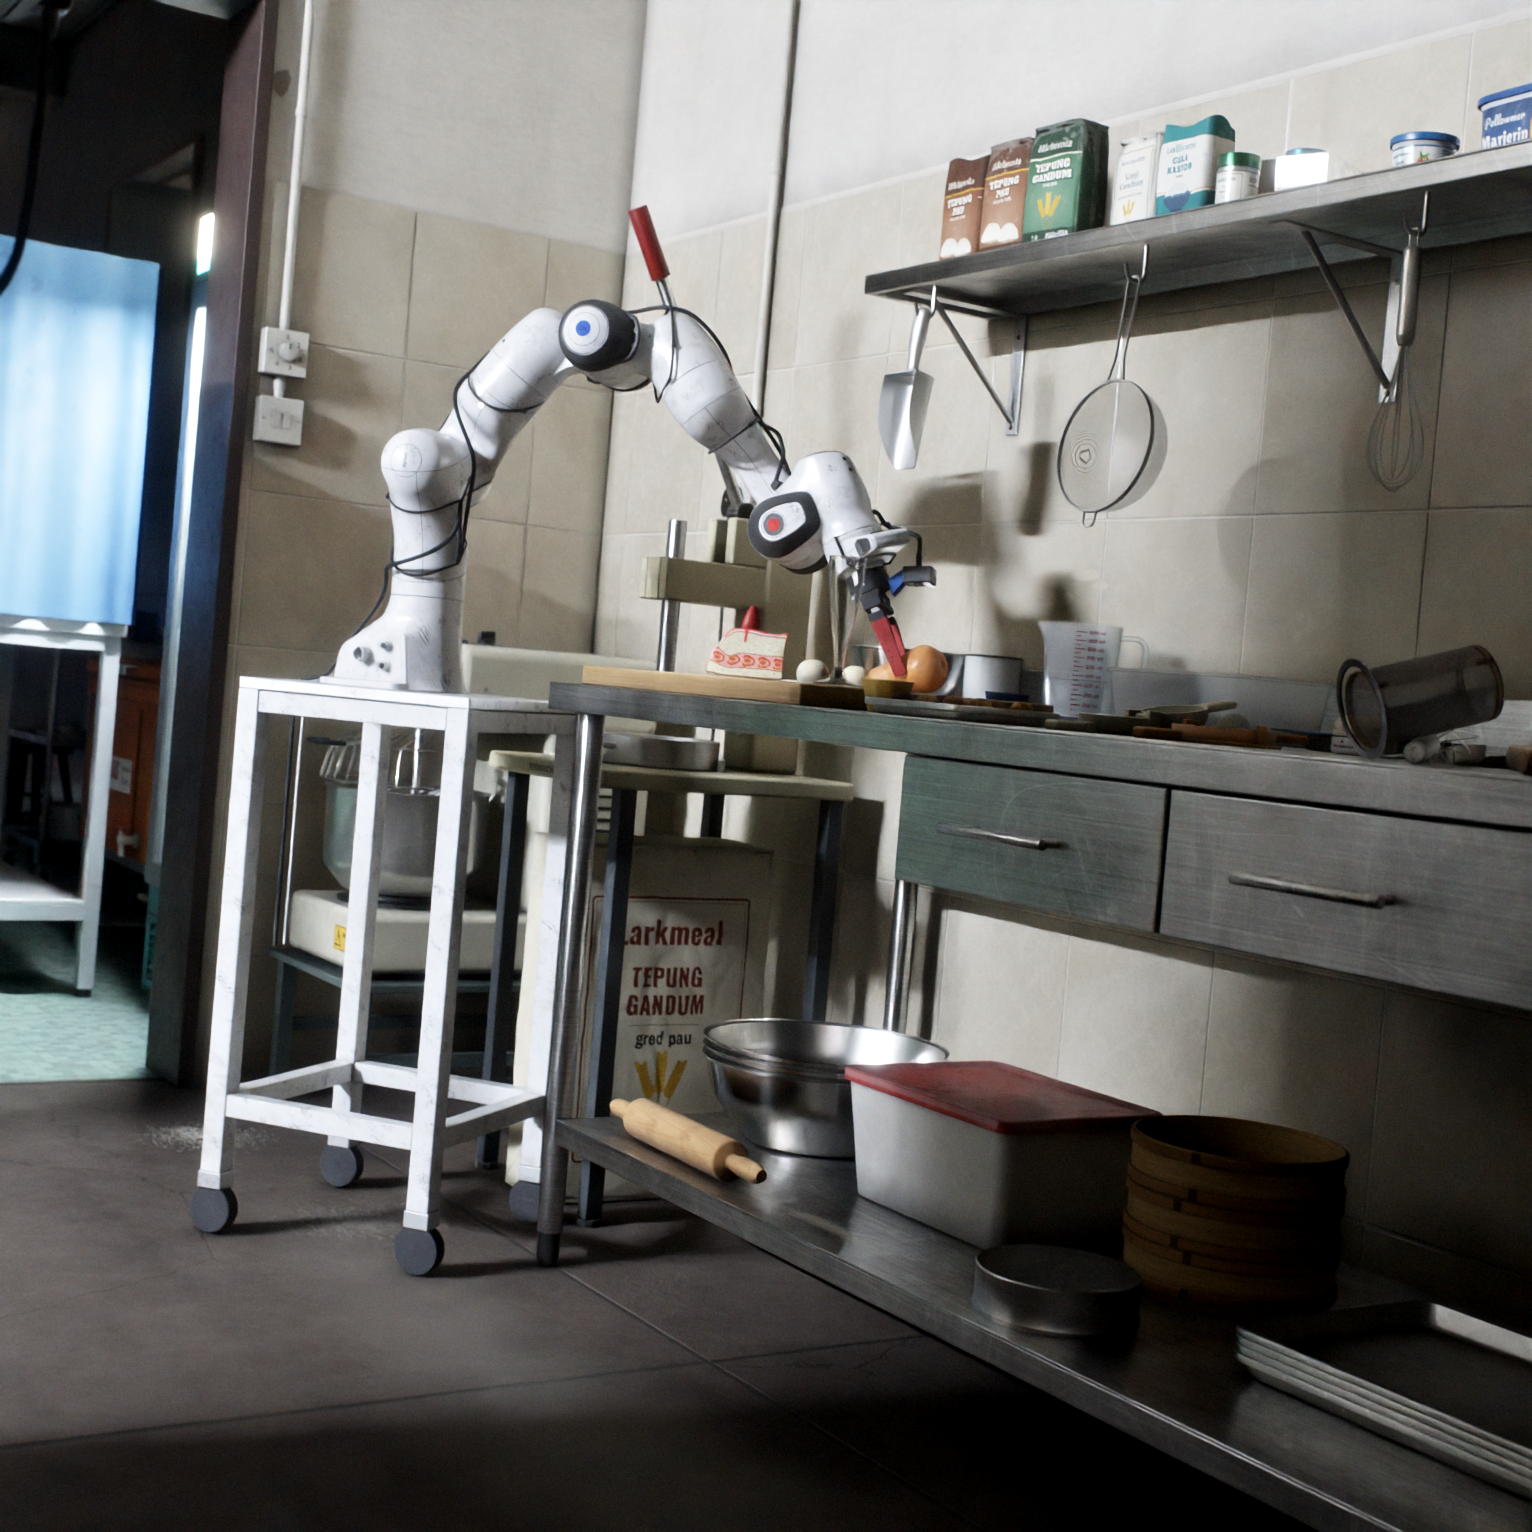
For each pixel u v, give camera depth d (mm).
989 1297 2230
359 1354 2606
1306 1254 2318
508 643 4371
